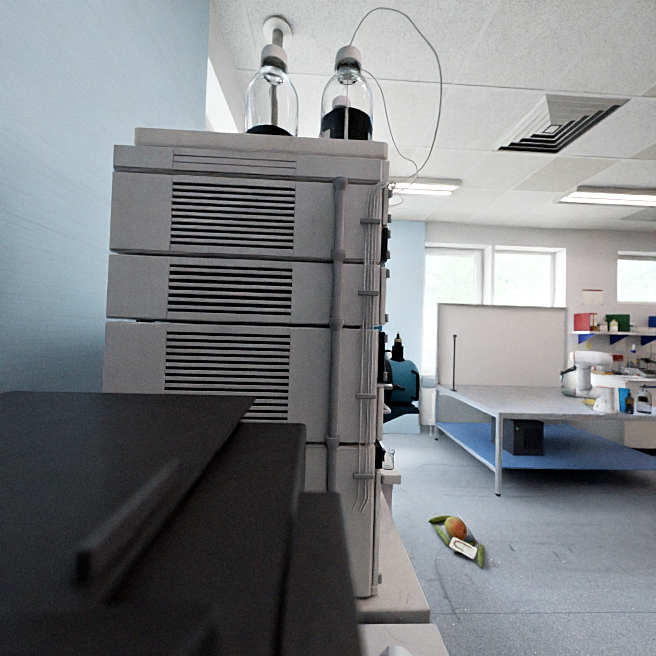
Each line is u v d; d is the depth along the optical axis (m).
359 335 0.476
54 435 0.213
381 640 0.409
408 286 3.898
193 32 1.195
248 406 0.297
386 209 0.486
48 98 0.576
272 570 0.119
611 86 1.764
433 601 1.439
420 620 0.456
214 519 0.149
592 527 2.046
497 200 3.273
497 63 1.637
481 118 2.052
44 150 0.571
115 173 0.464
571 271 4.040
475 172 2.729
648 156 2.419
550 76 1.709
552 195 3.122
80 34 0.647
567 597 1.486
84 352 0.685
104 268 0.740
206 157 0.471
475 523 2.049
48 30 0.572
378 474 0.477
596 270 4.055
